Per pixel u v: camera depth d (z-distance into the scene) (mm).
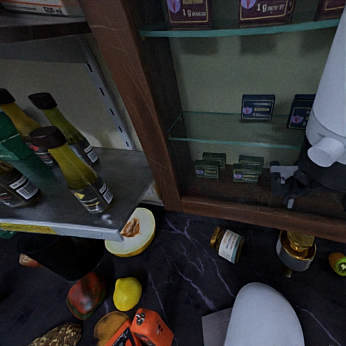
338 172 166
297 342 256
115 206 393
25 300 594
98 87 435
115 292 531
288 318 265
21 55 305
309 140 173
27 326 553
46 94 392
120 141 554
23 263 633
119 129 505
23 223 382
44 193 435
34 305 583
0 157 530
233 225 694
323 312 526
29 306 583
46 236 574
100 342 511
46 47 334
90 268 614
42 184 457
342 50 112
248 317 264
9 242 730
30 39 208
